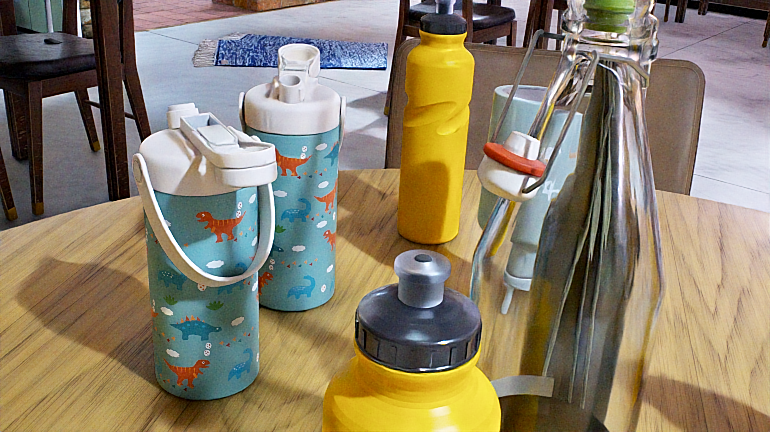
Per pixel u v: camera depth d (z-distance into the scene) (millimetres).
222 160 457
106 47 2480
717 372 627
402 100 1206
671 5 6947
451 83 736
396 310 264
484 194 649
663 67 1162
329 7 6090
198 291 528
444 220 792
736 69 4905
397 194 916
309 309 683
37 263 732
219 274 528
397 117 1210
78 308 666
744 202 2983
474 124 1206
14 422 535
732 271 783
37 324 642
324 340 641
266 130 616
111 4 2451
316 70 692
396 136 1212
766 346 664
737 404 591
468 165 1211
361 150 3289
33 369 589
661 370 626
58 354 607
